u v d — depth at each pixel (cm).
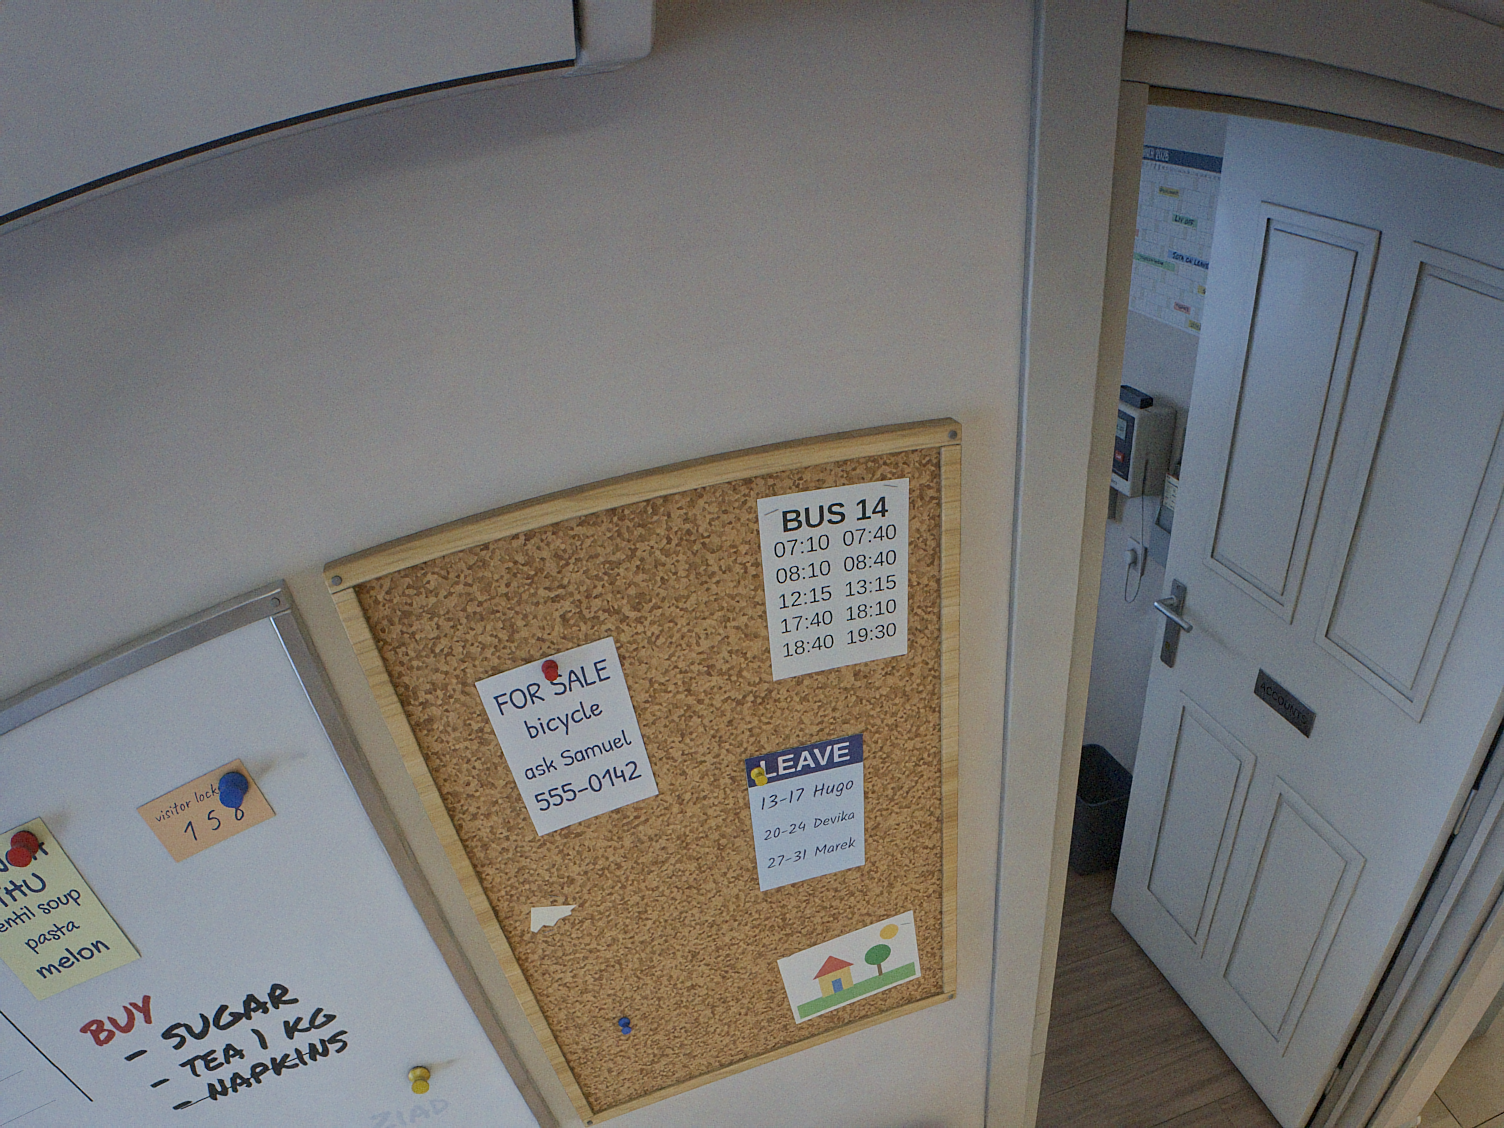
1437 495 124.5
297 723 55.9
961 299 53.6
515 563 55.1
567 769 69.2
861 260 49.2
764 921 91.3
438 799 65.4
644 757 71.5
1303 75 45.7
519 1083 92.7
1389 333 116.4
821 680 73.1
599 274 44.0
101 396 35.3
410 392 44.5
